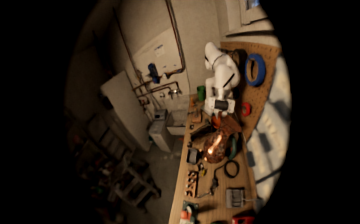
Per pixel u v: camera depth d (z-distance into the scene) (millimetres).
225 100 260
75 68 508
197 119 679
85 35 437
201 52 763
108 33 791
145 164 1353
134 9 586
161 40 781
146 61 986
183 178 406
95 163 672
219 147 283
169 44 791
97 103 994
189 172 379
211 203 254
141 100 1500
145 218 681
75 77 531
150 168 1350
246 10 194
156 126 1283
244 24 255
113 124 1334
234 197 213
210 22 551
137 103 1466
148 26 713
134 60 1015
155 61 958
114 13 544
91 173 568
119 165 739
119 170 683
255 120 235
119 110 1049
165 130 1300
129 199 663
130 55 994
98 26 547
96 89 969
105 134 1118
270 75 123
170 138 1465
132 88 1347
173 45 788
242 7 208
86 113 763
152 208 798
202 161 440
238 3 231
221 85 247
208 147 316
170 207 779
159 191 942
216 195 271
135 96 1420
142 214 728
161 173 1223
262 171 85
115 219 474
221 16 409
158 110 1463
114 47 945
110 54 1042
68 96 429
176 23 649
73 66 464
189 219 174
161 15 620
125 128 1222
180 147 1501
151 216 705
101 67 1042
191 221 155
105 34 801
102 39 861
